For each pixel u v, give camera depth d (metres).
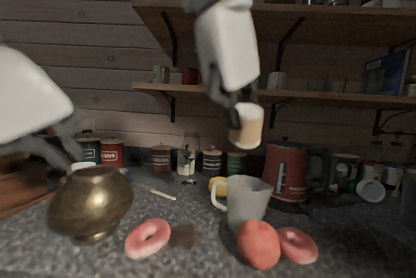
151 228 0.337
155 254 0.296
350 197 0.595
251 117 0.238
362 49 0.755
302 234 0.345
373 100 0.571
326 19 0.578
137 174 0.693
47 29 0.815
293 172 0.464
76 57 0.825
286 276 0.269
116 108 0.849
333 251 0.330
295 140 0.824
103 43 0.810
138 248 0.286
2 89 0.181
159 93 0.700
